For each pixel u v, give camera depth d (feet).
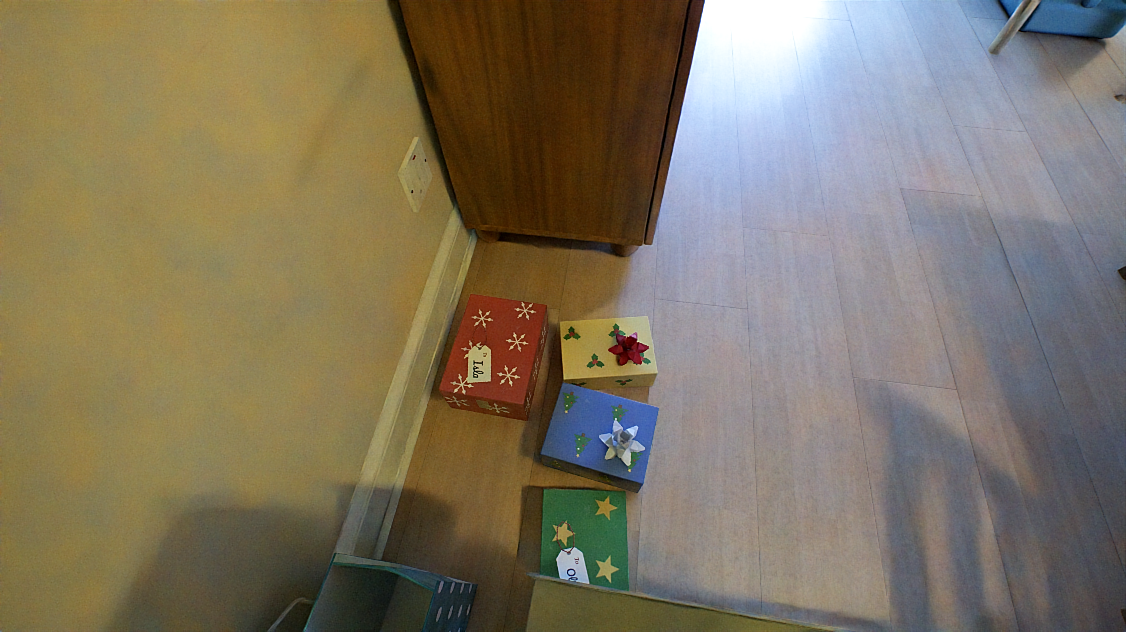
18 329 0.900
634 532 2.565
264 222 1.529
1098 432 2.758
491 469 2.752
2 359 0.880
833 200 3.725
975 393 2.903
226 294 1.408
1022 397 2.881
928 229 3.559
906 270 3.376
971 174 3.837
